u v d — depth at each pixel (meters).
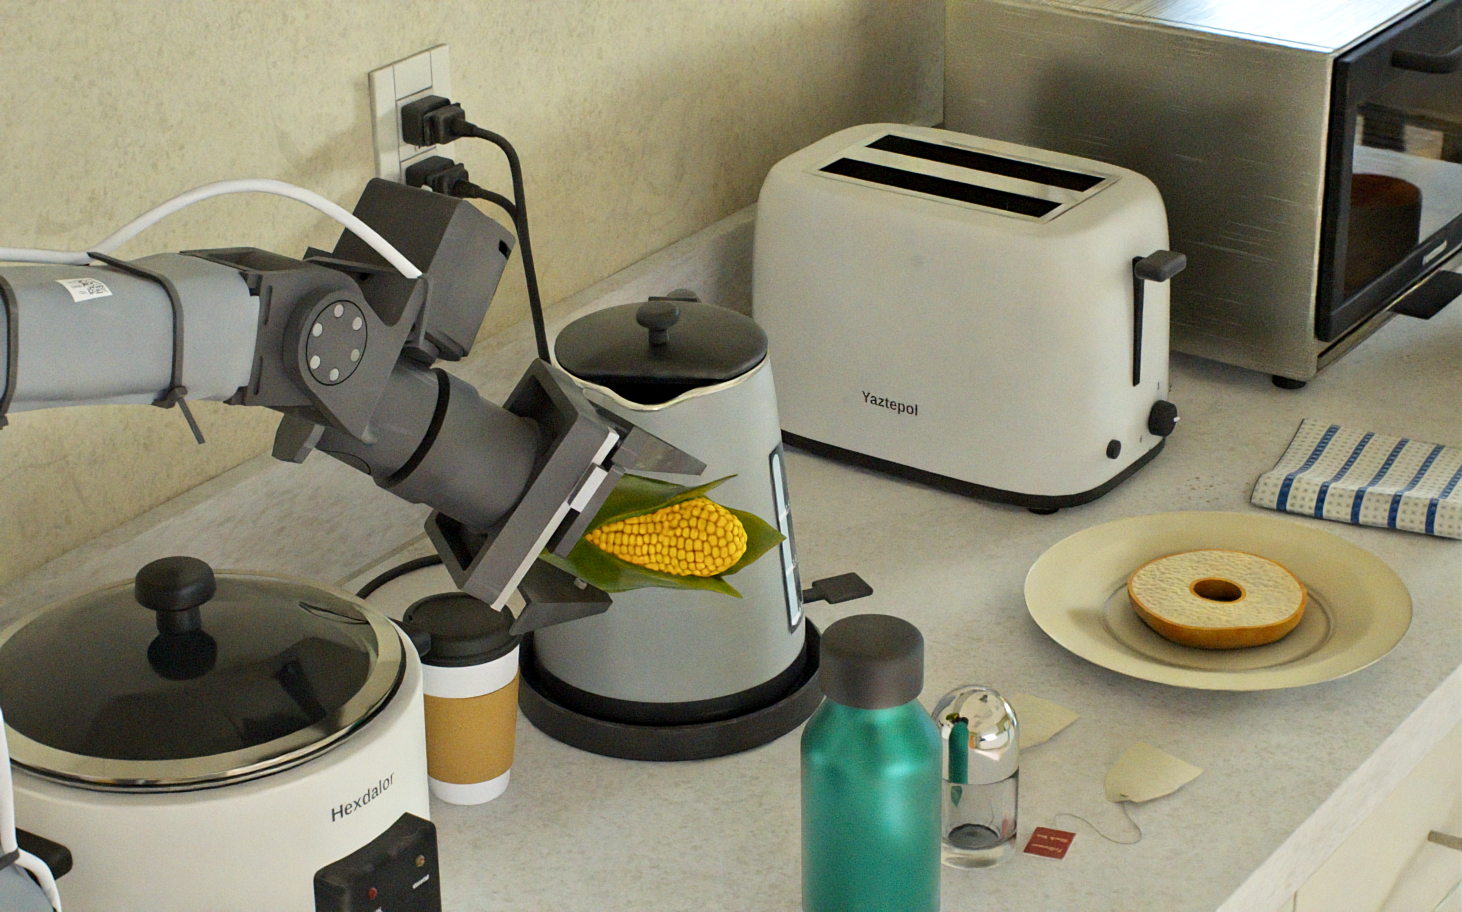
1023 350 1.905
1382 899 1.807
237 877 1.380
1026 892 1.553
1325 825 1.637
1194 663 1.755
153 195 1.695
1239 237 2.078
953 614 1.831
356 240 1.360
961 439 1.952
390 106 1.837
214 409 1.779
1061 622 1.775
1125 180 1.965
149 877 1.373
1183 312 2.127
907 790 1.460
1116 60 2.084
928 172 1.983
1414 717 1.716
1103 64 2.092
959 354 1.929
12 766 1.382
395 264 1.313
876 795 1.457
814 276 1.976
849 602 1.848
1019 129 2.151
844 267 1.959
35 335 1.159
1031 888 1.556
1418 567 1.876
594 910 1.545
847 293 1.965
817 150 2.030
